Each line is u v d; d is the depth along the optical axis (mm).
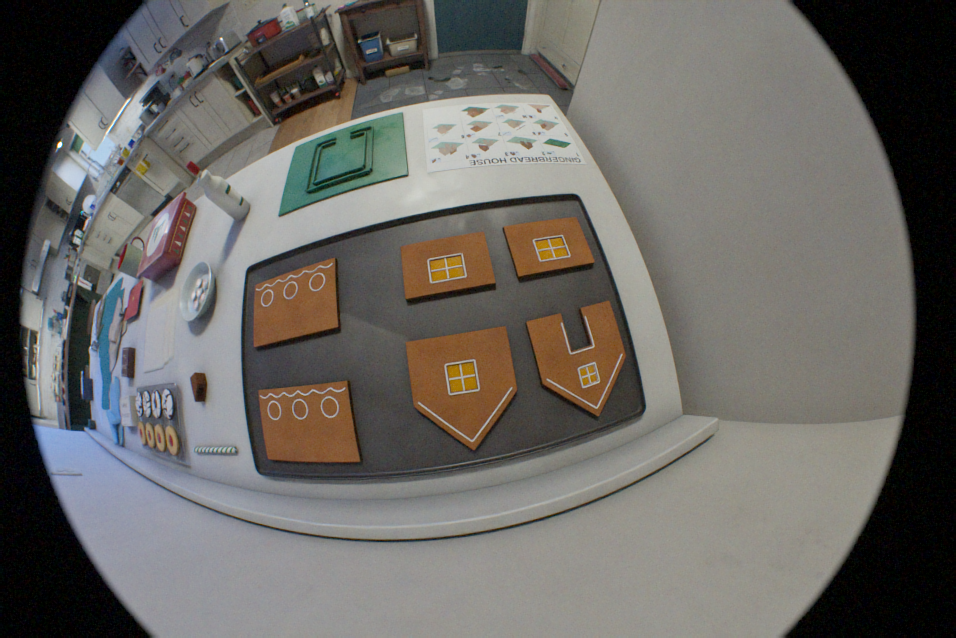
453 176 361
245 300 311
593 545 137
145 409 238
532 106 413
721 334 236
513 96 423
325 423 266
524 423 274
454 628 80
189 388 281
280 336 292
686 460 195
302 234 343
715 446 185
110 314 321
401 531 187
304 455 255
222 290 324
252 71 1010
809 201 72
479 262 312
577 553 134
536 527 189
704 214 229
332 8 897
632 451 236
